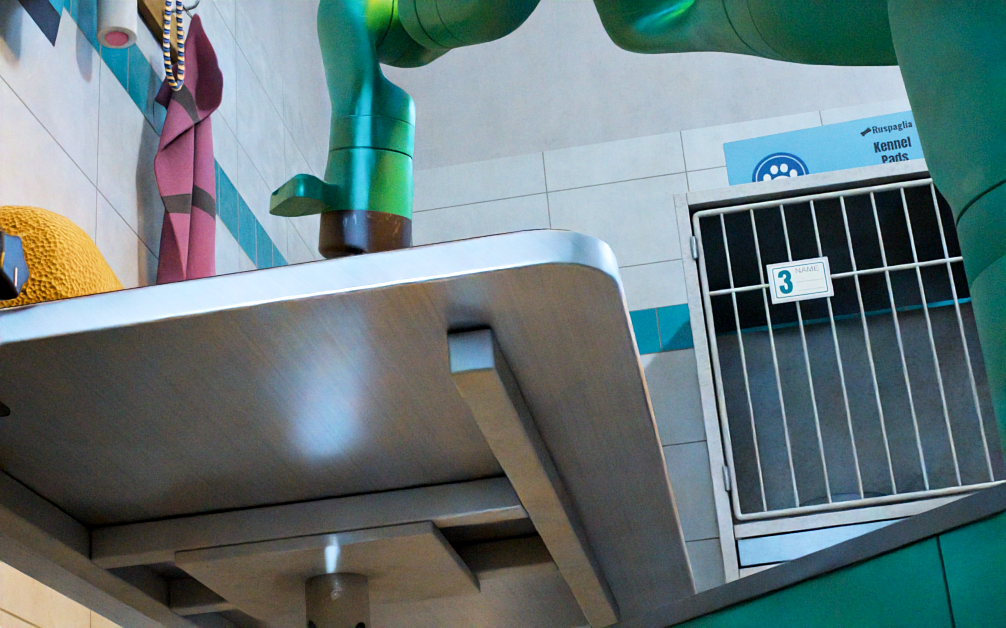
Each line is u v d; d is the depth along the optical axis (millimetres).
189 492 1301
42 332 996
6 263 978
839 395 3191
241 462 1243
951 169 693
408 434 1216
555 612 1806
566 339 1070
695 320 2641
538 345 1076
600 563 1621
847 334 3236
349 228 1297
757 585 475
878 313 3274
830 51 879
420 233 3501
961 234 688
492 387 1056
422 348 1063
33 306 1004
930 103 711
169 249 2216
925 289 3175
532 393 1158
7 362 1026
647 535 1539
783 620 468
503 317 1028
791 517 2654
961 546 422
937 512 427
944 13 700
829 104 3478
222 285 988
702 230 2844
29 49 1907
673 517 1489
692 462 3218
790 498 3129
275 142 3042
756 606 477
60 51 2007
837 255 2990
